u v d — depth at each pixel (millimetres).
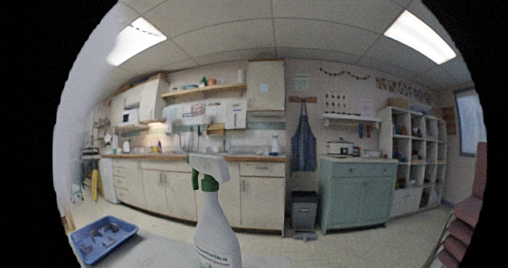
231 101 2200
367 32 1171
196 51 1745
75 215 880
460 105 1181
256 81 1837
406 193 1737
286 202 2255
